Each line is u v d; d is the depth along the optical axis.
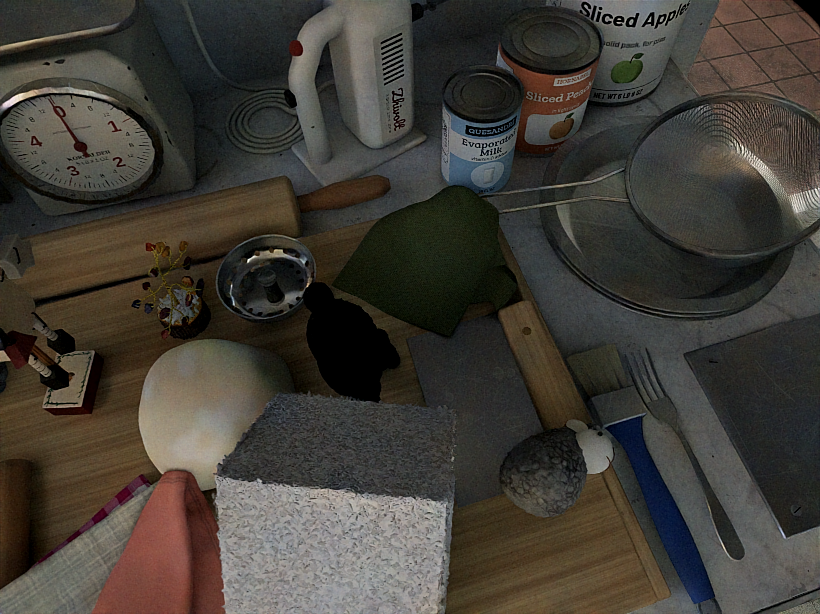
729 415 0.507
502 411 0.489
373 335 0.458
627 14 0.604
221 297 0.520
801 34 1.989
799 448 0.490
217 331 0.542
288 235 0.589
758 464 0.485
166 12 0.649
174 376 0.445
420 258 0.562
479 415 0.490
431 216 0.564
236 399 0.440
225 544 0.271
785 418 0.504
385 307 0.547
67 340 0.485
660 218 0.597
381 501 0.255
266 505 0.262
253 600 0.279
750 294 0.519
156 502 0.431
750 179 0.586
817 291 0.571
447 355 0.519
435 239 0.562
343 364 0.439
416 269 0.560
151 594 0.412
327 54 0.751
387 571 0.267
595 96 0.698
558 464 0.402
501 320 0.523
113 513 0.440
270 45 0.718
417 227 0.565
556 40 0.595
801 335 0.543
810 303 0.565
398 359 0.507
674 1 0.599
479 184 0.620
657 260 0.577
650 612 0.436
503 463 0.424
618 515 0.451
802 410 0.507
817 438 0.494
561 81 0.578
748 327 0.554
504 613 0.420
